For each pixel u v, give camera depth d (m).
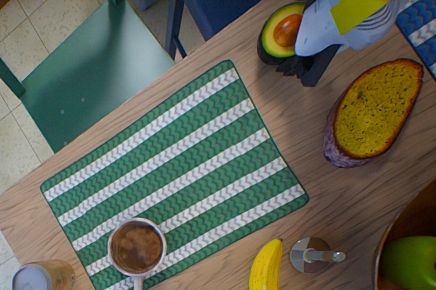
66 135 0.748
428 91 0.355
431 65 0.351
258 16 0.383
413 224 0.365
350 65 0.368
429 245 0.317
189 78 0.408
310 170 0.389
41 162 1.238
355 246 0.387
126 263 0.429
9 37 1.212
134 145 0.430
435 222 0.362
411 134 0.363
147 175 0.430
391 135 0.351
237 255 0.418
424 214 0.358
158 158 0.425
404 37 0.354
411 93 0.344
